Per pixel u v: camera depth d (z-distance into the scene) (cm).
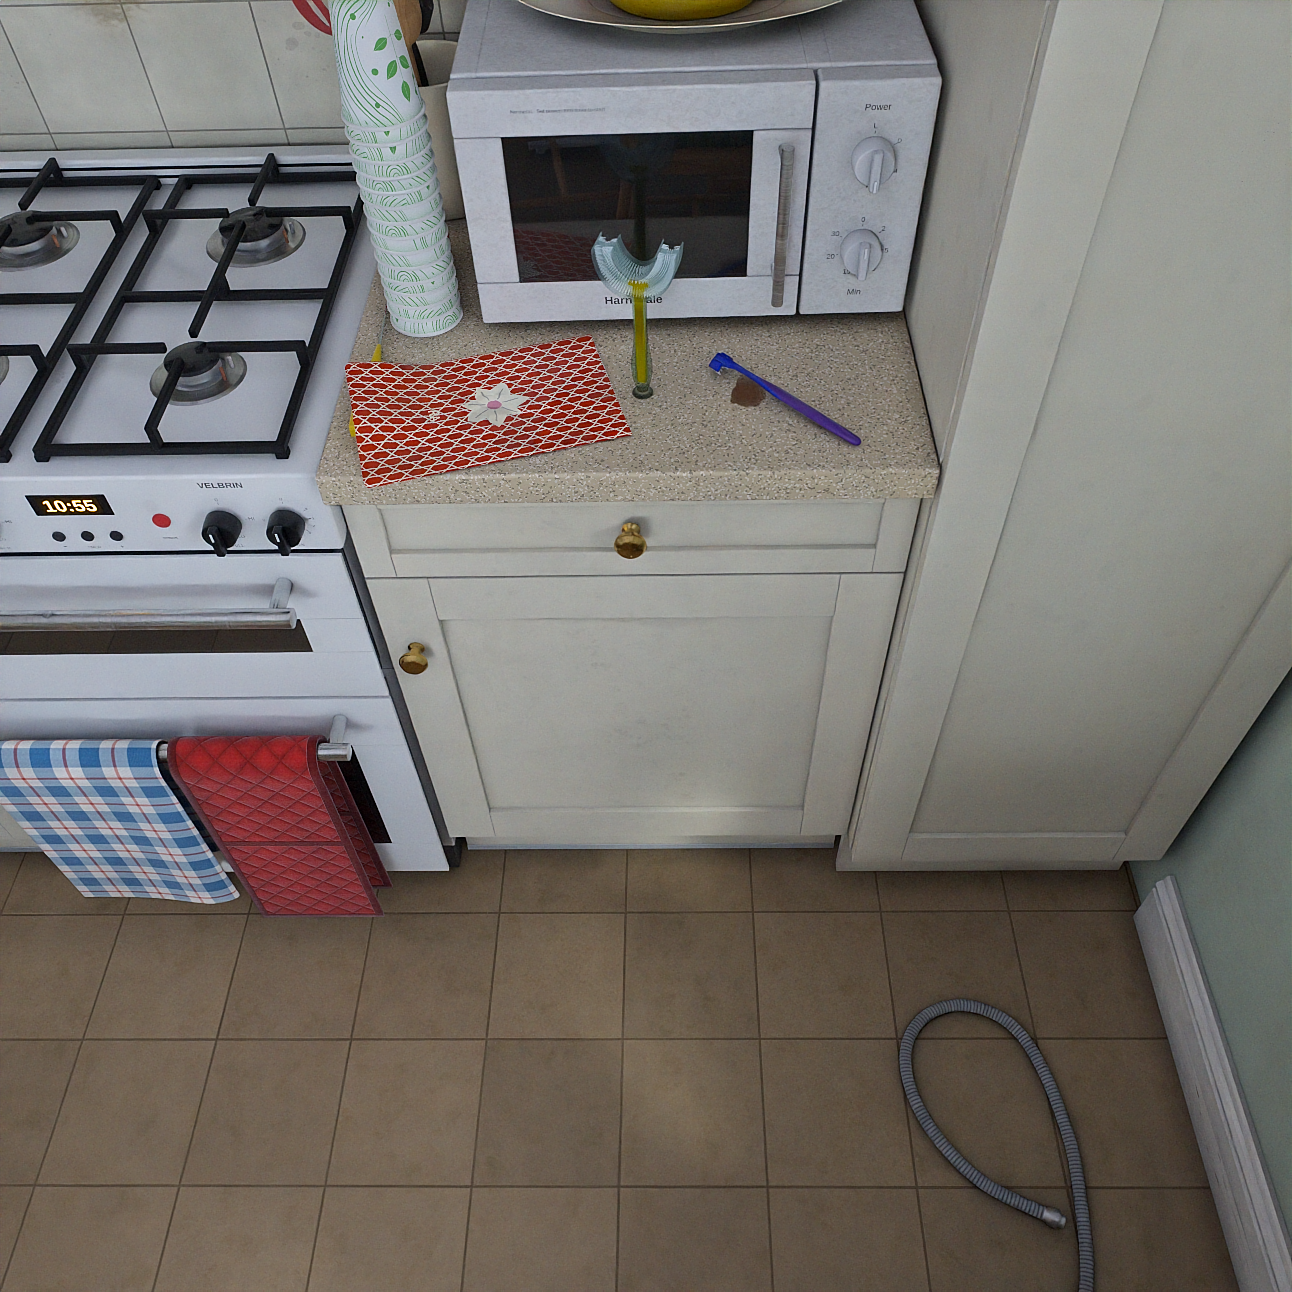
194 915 177.5
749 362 116.6
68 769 135.8
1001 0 85.3
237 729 141.3
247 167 142.7
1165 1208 147.5
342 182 144.1
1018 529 111.8
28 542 116.2
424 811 156.5
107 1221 149.6
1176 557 114.8
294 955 172.8
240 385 117.8
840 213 110.2
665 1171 151.8
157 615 116.0
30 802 141.4
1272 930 136.1
